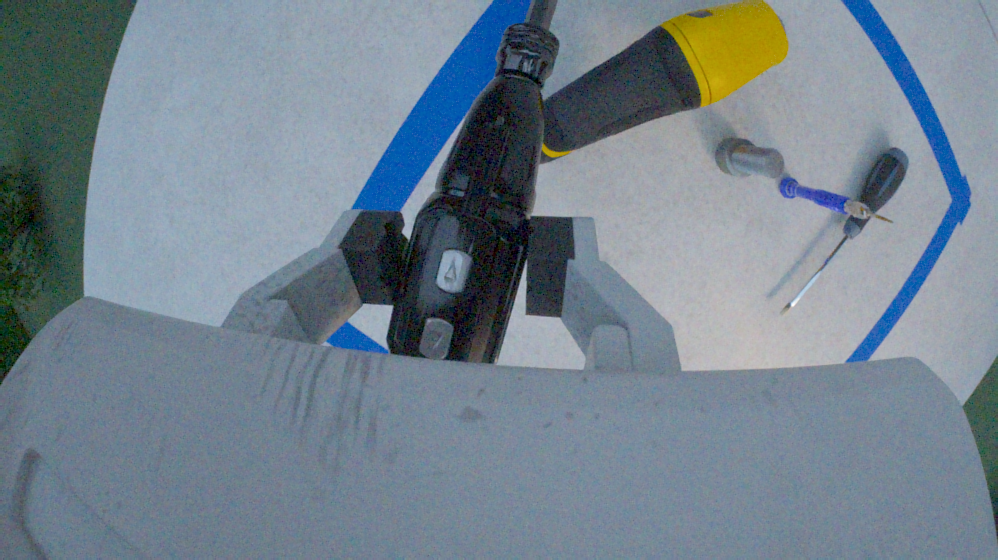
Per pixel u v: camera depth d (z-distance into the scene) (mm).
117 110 281
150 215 323
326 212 307
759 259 293
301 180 299
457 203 81
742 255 294
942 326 296
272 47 260
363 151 288
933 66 202
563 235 81
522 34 85
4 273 869
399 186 296
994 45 159
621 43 248
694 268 301
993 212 235
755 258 293
